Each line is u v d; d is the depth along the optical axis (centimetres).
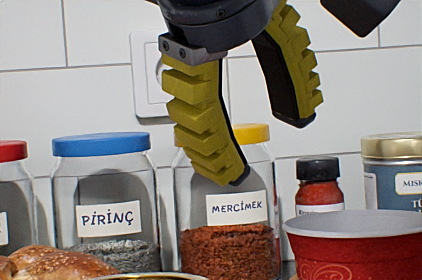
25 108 99.8
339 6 42.1
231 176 52.9
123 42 100.9
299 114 55.0
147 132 93.6
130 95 101.3
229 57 102.5
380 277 53.1
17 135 99.8
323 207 96.4
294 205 104.4
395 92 105.3
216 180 52.9
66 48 100.1
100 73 100.7
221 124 51.3
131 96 101.3
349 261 53.0
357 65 104.6
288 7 51.8
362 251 52.7
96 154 89.0
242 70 102.8
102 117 101.0
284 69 53.2
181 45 48.8
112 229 89.1
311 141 104.3
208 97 50.0
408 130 105.8
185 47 48.6
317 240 53.5
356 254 52.8
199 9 47.5
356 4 41.4
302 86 54.2
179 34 49.8
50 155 100.4
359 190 105.3
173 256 102.8
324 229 59.6
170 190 102.4
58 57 100.0
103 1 100.4
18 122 99.8
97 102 100.8
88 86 100.6
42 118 100.1
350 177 105.1
